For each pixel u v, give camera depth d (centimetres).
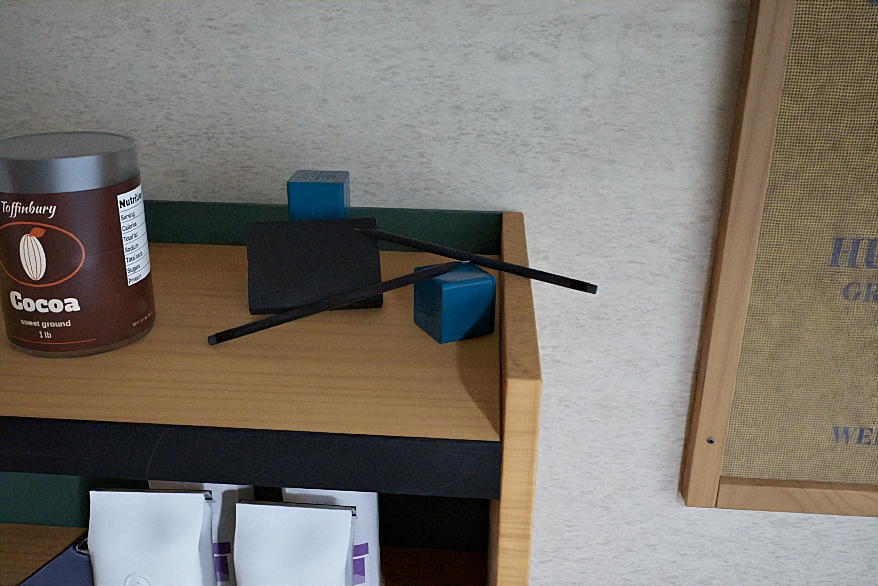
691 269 76.6
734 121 71.1
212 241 77.9
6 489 90.0
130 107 75.2
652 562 88.4
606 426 83.0
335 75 72.8
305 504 58.4
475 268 58.4
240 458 45.7
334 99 73.5
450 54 71.4
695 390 80.5
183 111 75.0
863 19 66.8
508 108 72.7
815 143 70.5
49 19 73.0
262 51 72.5
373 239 62.4
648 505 85.9
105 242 52.6
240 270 71.0
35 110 76.0
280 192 77.0
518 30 70.3
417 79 72.4
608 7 69.1
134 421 46.3
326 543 56.7
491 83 72.0
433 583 83.2
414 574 84.4
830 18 67.0
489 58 71.3
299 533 57.3
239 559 56.8
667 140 72.6
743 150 69.8
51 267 51.5
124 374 51.9
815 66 68.4
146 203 77.1
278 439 45.1
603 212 75.3
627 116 72.1
